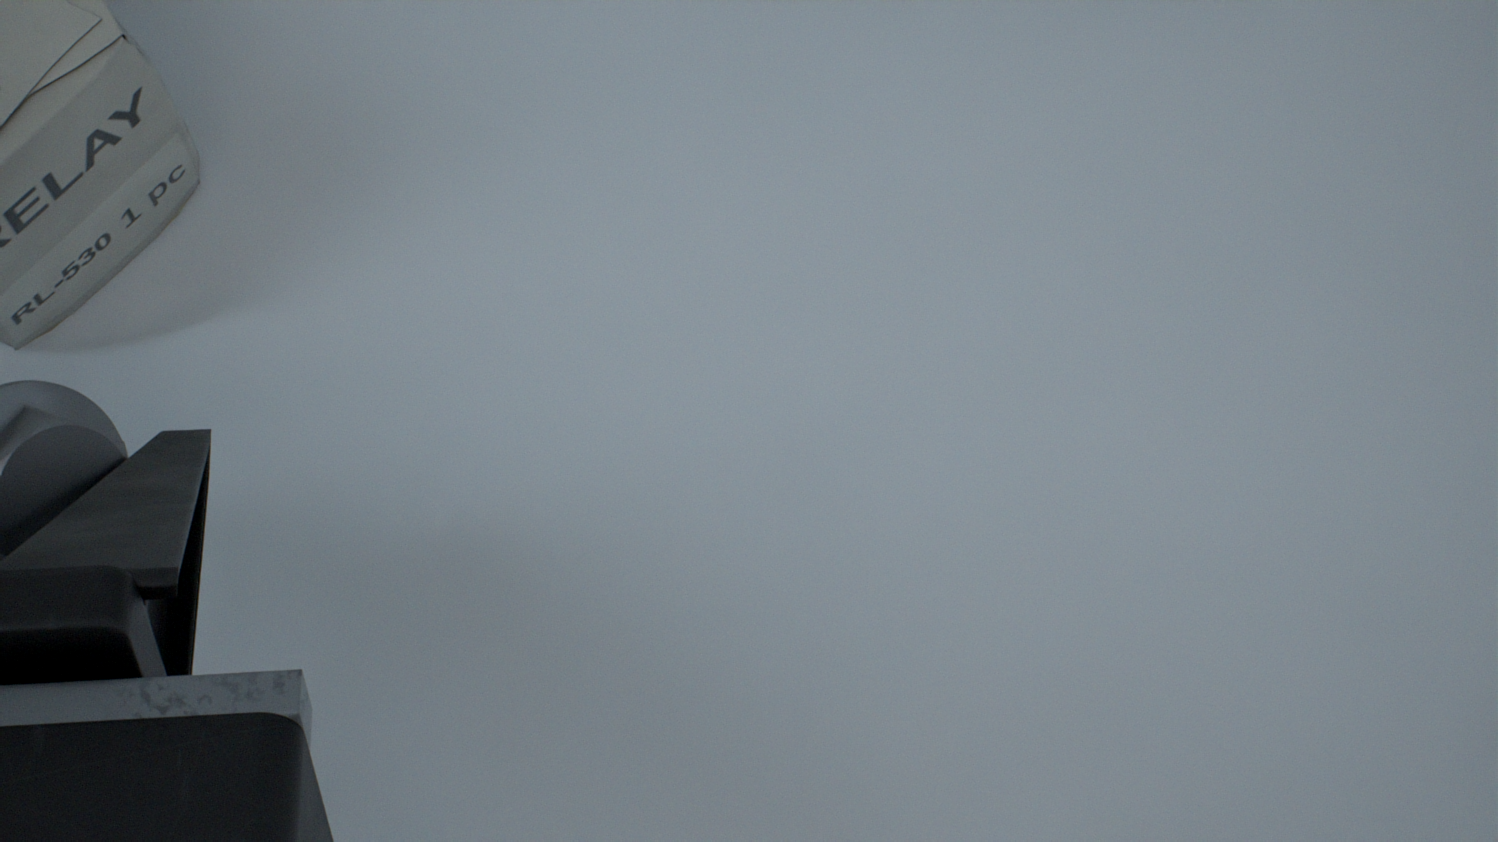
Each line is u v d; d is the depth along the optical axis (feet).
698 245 1.543
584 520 1.501
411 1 1.585
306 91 1.570
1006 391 1.518
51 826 0.911
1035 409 1.515
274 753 0.927
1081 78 1.568
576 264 1.541
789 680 1.476
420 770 1.465
